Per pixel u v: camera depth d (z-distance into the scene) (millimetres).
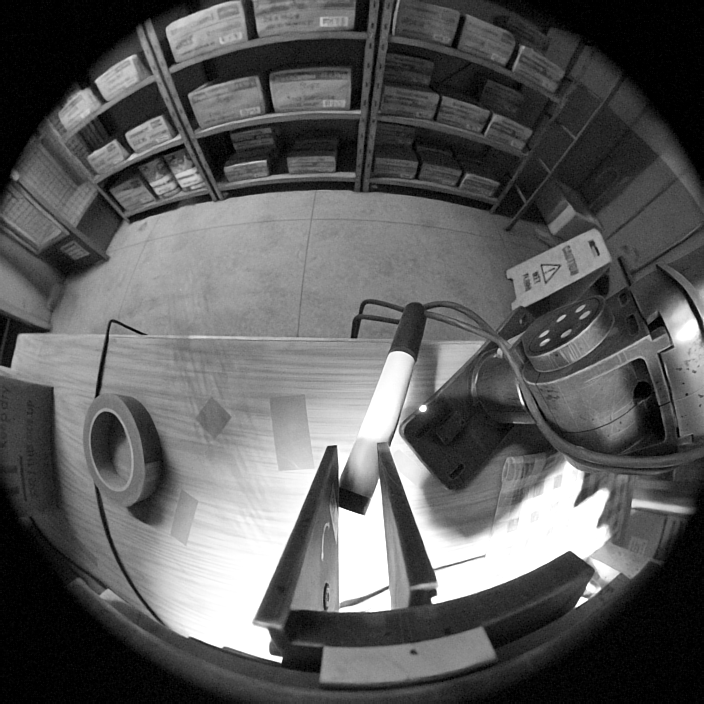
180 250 1129
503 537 138
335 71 578
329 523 54
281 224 1200
